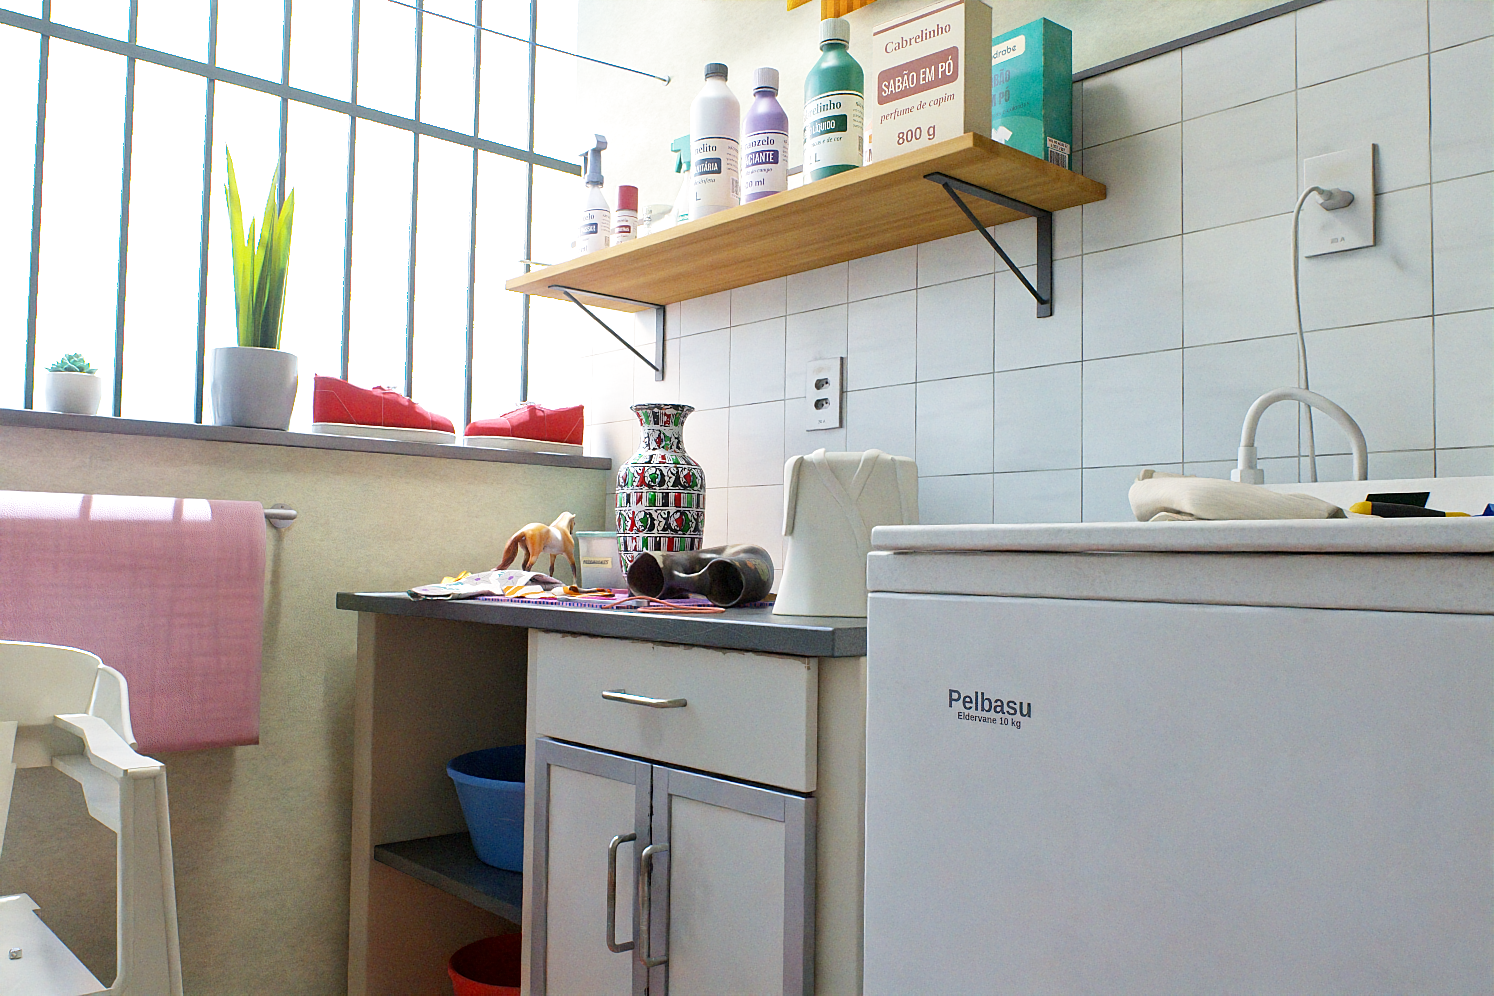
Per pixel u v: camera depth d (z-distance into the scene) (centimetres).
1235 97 151.7
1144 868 85.0
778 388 213.1
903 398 191.2
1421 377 134.0
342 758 212.2
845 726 122.2
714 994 133.3
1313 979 76.0
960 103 151.6
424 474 224.0
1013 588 94.4
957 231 182.1
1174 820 83.5
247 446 202.5
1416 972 71.5
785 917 124.7
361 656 208.5
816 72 170.3
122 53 200.8
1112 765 87.3
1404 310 135.7
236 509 192.4
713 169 188.7
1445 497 118.8
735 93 225.3
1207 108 154.5
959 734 97.7
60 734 159.9
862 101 169.1
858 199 166.9
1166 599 84.7
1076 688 89.8
